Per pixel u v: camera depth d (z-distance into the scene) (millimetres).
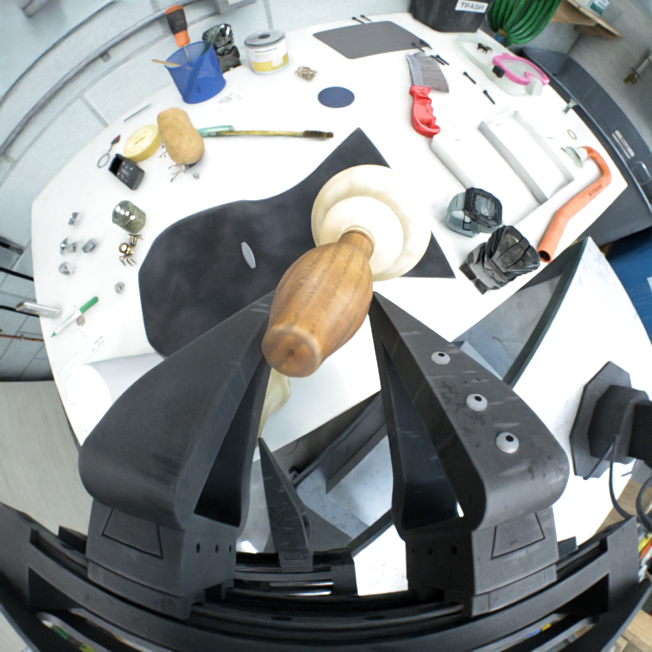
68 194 372
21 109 182
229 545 54
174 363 55
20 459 573
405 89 385
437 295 344
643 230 760
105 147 382
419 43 404
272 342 59
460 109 381
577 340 345
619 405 270
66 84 227
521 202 355
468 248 350
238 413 75
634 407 251
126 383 236
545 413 334
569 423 331
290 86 386
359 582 308
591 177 371
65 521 637
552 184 361
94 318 343
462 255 349
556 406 335
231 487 65
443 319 340
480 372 58
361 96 382
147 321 334
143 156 362
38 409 803
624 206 662
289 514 147
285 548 133
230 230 348
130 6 169
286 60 381
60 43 136
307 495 953
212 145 372
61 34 117
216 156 369
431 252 343
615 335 345
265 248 344
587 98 752
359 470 868
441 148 343
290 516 146
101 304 346
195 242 346
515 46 626
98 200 367
